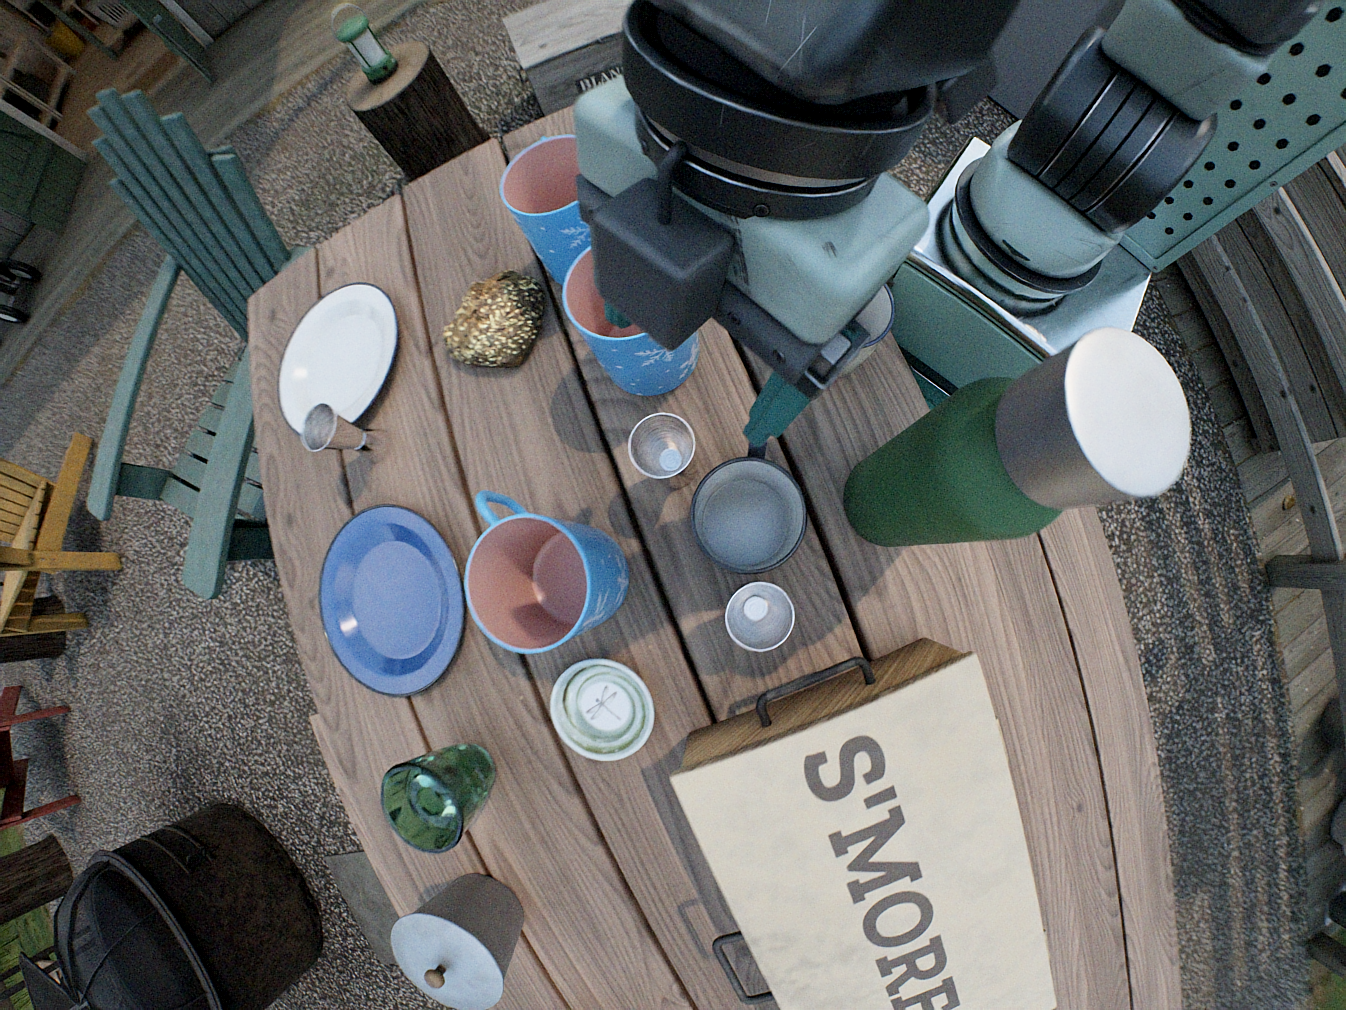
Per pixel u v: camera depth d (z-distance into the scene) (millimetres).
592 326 390
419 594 438
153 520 1386
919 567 400
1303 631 956
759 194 85
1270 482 1006
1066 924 352
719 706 408
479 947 314
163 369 1442
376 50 829
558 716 399
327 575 435
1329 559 783
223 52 1672
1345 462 964
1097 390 125
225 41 1688
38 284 1736
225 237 671
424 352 460
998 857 283
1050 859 363
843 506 410
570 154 353
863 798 298
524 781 419
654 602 419
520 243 458
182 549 1353
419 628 436
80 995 567
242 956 867
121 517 1418
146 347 763
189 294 1459
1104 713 644
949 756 295
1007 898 279
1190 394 1061
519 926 386
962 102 107
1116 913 602
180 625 1334
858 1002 283
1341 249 575
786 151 70
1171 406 121
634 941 397
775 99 65
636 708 403
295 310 487
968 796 291
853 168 75
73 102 2006
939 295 396
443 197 475
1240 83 125
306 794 1233
